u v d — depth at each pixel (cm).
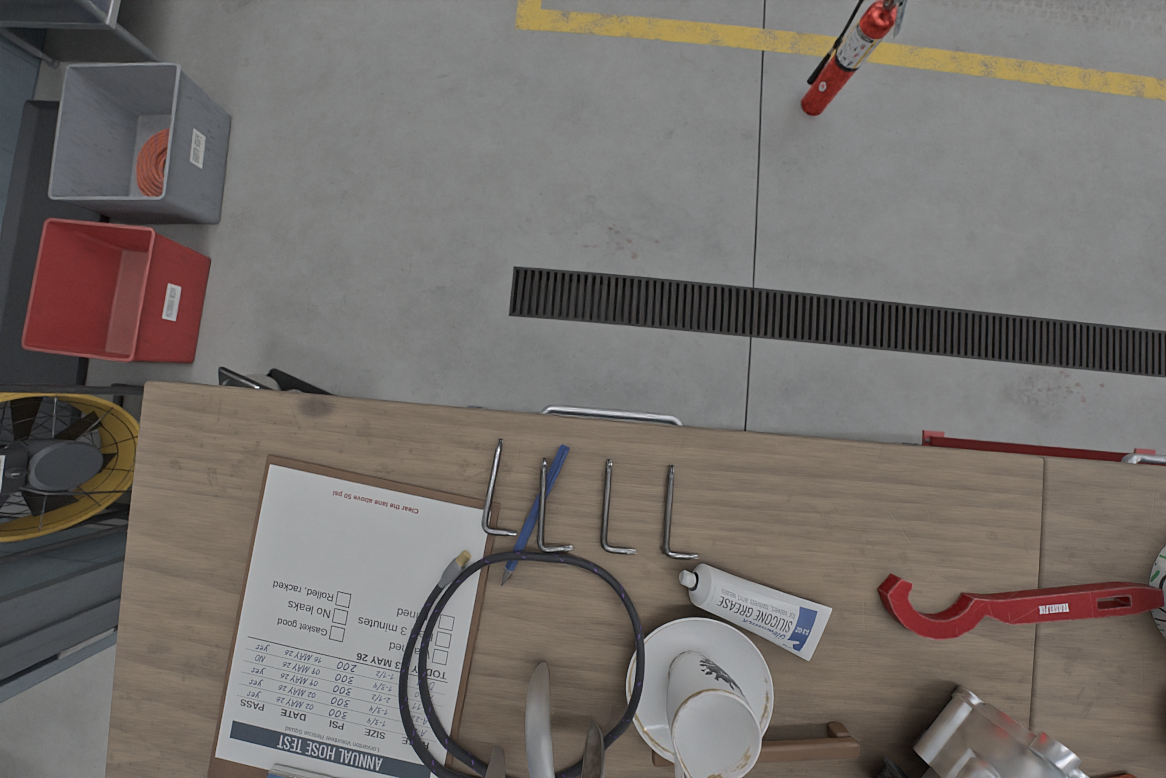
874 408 118.6
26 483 83.6
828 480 28.6
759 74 123.5
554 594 28.3
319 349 119.7
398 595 27.8
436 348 119.6
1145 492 28.5
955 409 118.6
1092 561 28.3
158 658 28.1
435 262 120.8
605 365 119.3
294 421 28.8
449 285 120.5
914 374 119.1
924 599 28.2
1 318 119.5
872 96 123.1
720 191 121.7
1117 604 27.5
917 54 123.8
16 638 78.4
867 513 28.5
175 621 28.2
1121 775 27.2
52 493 84.7
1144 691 27.8
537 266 120.7
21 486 81.3
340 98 123.4
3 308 119.8
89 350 114.9
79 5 101.4
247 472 28.7
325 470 28.3
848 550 28.4
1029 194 121.6
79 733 114.5
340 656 27.6
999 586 28.2
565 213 121.4
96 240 113.4
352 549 27.9
